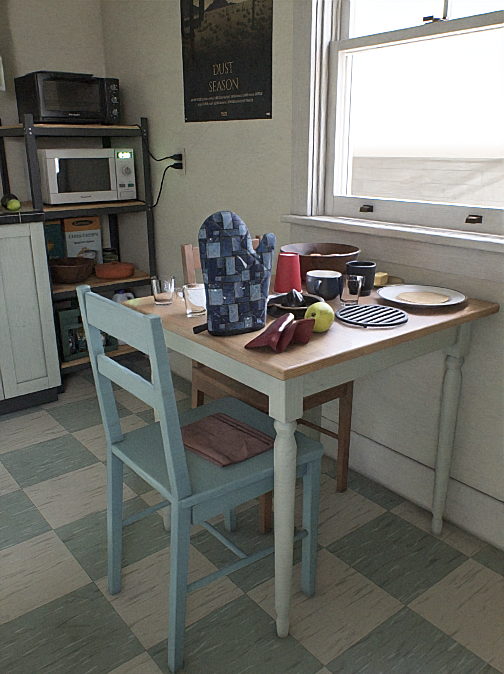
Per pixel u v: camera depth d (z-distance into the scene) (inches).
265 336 49.01
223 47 91.90
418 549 70.01
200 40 96.10
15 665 54.56
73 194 108.81
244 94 90.38
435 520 72.07
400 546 70.55
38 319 102.92
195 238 109.31
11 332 100.51
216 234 49.83
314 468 57.93
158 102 109.94
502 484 68.69
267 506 71.79
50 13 114.28
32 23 112.73
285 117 84.56
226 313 52.20
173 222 114.30
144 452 56.73
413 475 78.20
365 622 59.31
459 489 72.86
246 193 94.96
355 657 55.26
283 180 87.53
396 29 69.93
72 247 123.01
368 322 56.85
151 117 112.93
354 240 78.06
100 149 109.95
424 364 74.03
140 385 48.65
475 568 66.81
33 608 61.30
